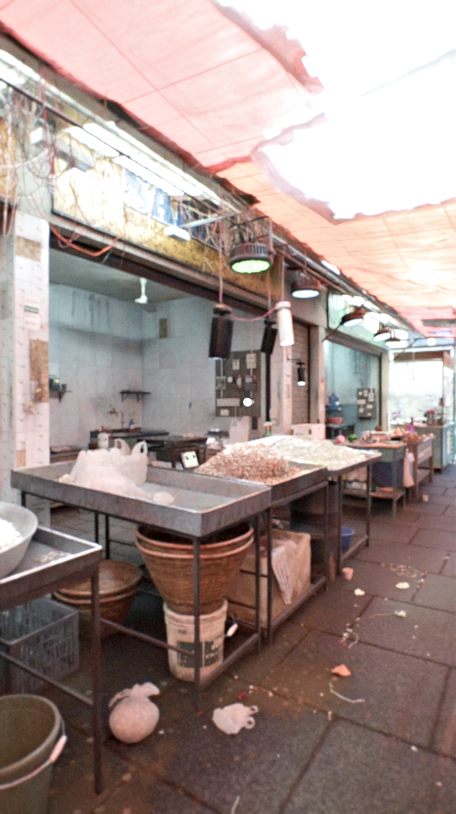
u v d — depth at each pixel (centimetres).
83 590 267.2
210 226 419.4
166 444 292.9
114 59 182.0
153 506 192.4
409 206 302.0
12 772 118.1
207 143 246.4
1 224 266.8
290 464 321.3
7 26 168.3
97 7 158.2
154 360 675.9
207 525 183.3
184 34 168.2
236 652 211.1
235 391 597.8
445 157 221.8
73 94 206.4
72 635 212.2
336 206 307.5
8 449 265.3
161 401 669.4
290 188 259.1
